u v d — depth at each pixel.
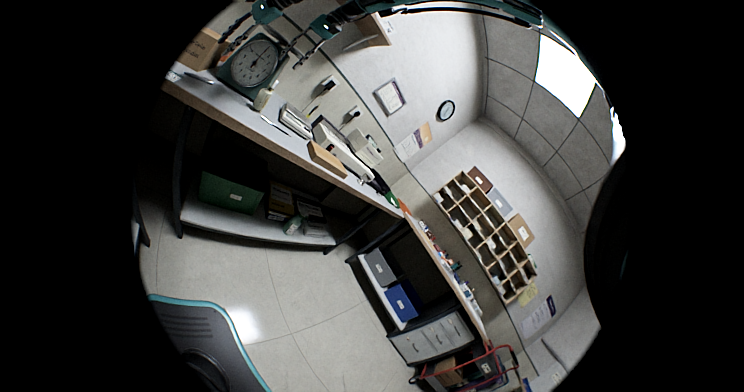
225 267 0.444
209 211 0.384
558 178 0.894
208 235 0.422
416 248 1.754
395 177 1.998
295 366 0.363
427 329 0.953
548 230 0.995
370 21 0.330
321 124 0.667
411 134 1.471
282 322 0.541
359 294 1.290
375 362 0.737
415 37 0.576
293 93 0.632
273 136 0.332
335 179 0.586
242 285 0.484
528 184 1.251
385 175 1.849
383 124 1.209
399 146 1.535
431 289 1.537
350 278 1.363
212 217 0.392
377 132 1.254
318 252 1.249
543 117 0.691
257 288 0.560
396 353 0.955
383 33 0.394
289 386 0.221
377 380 0.578
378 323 1.157
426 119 1.383
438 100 1.216
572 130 0.378
